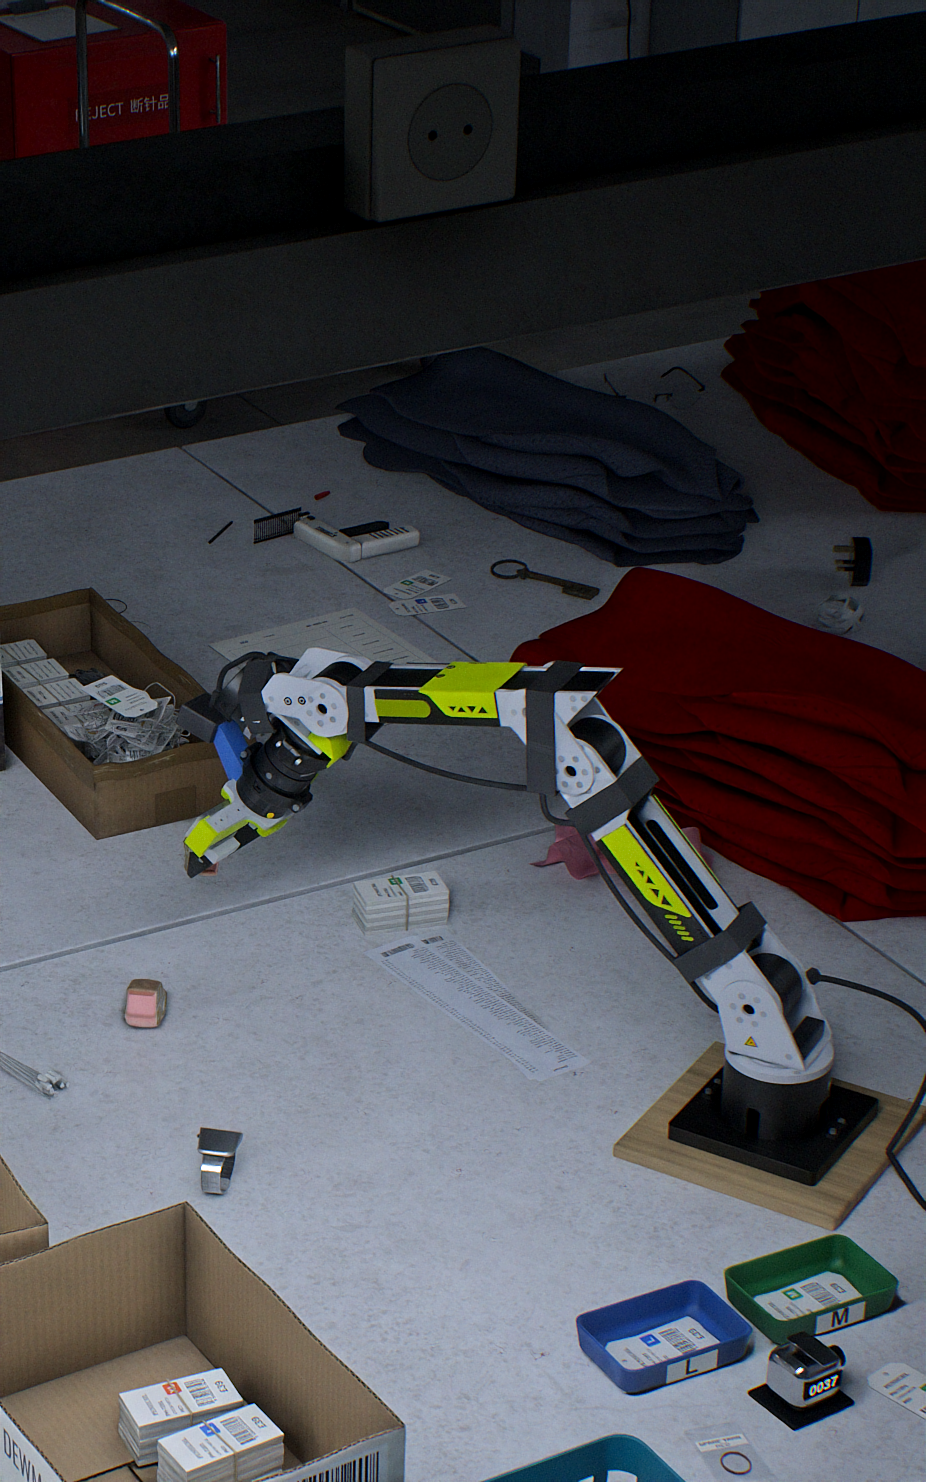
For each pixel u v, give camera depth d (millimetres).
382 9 10002
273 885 3280
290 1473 2246
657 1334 2578
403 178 1613
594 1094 2907
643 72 1729
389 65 1582
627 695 3412
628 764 2774
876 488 4066
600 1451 2345
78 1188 2808
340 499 4201
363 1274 2678
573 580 3936
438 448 4194
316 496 4200
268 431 4433
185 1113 2908
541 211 1675
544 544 4039
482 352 4402
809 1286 2626
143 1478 2448
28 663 3658
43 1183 2817
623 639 3520
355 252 1639
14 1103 2935
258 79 9515
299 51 9786
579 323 1653
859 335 4007
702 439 4338
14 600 3953
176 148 1636
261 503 4202
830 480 4189
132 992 3003
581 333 7396
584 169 1701
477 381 4339
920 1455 2441
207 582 3978
